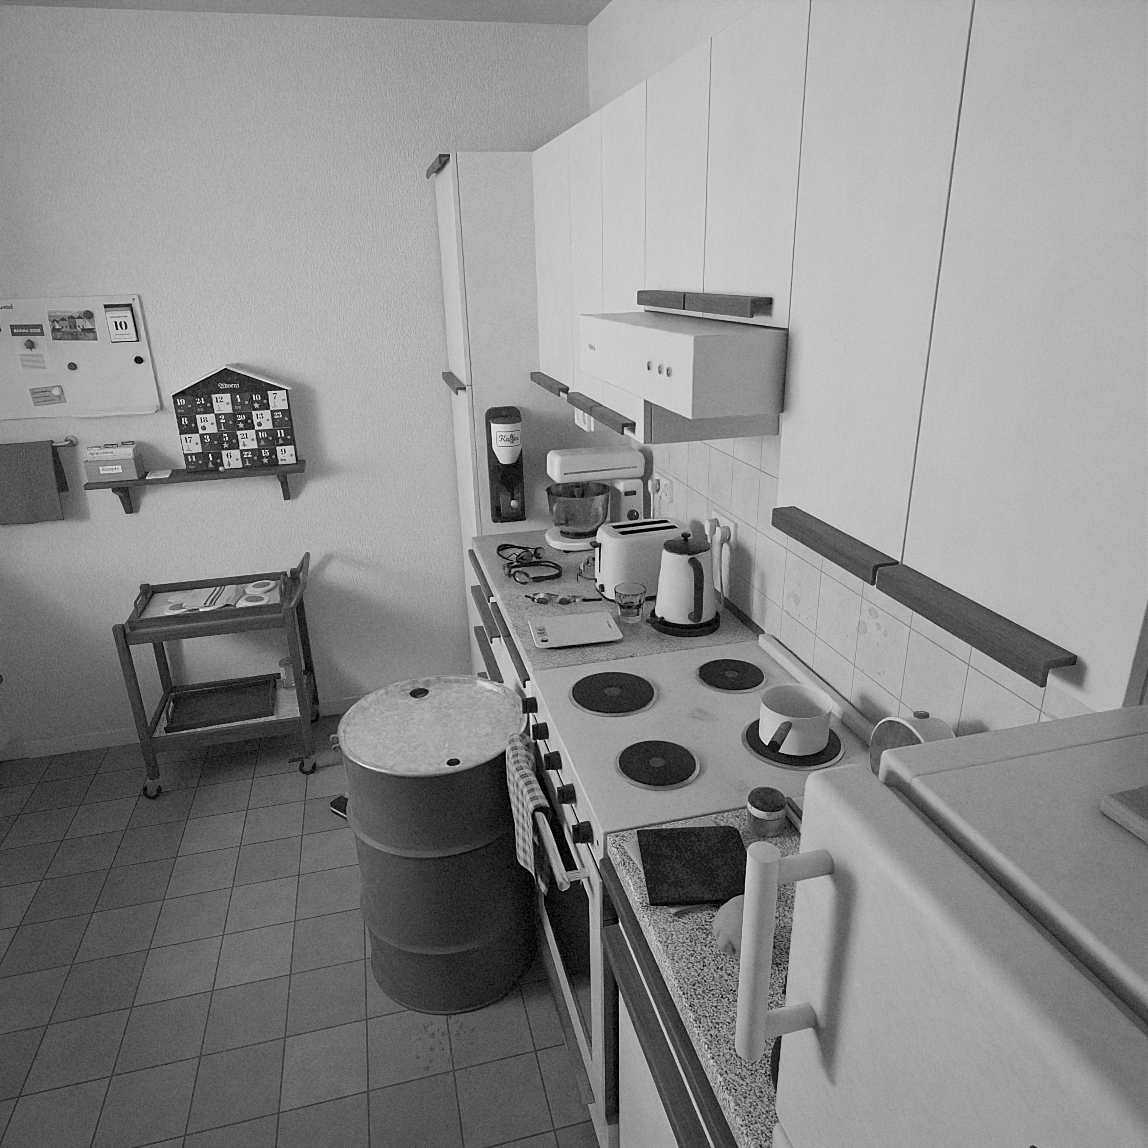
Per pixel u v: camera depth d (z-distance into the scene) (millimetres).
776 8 1060
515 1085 1897
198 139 2697
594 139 1864
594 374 1580
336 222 2878
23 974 2241
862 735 1575
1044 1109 390
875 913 517
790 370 1127
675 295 1411
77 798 2993
